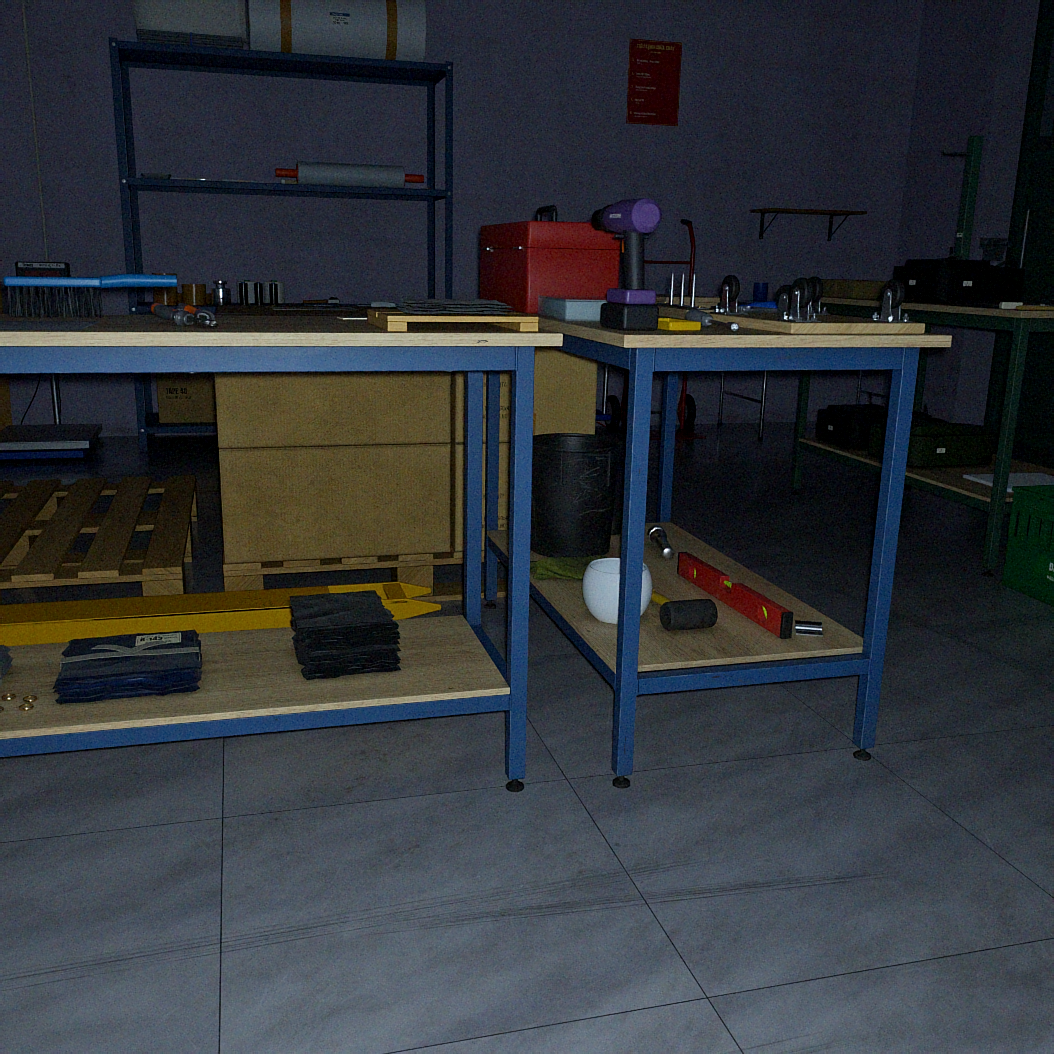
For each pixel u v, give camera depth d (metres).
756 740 2.073
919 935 1.477
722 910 1.524
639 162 5.735
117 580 2.643
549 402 2.813
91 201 5.087
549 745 2.033
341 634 1.808
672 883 1.588
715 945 1.446
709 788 1.879
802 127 5.927
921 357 4.311
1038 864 1.661
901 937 1.472
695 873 1.616
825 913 1.523
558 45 5.472
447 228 5.068
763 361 1.738
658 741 2.060
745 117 5.827
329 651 1.827
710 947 1.441
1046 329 3.050
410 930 1.464
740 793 1.864
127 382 5.334
